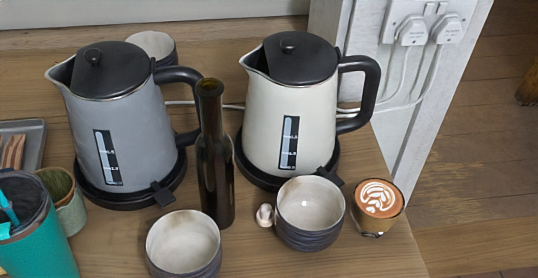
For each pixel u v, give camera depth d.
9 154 0.824
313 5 1.010
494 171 2.035
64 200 0.675
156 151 0.737
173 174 0.807
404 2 0.784
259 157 0.780
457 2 0.799
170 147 0.769
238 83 0.980
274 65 0.682
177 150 0.804
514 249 1.794
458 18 0.813
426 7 0.790
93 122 0.663
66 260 0.626
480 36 2.661
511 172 2.035
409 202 1.914
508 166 2.056
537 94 2.247
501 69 2.479
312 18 1.029
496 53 2.564
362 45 0.861
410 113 1.042
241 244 0.743
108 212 0.771
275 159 0.766
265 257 0.730
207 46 1.054
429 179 1.993
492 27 2.719
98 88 0.638
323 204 0.770
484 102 2.311
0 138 0.852
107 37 1.063
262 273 0.713
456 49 0.902
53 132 0.877
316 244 0.692
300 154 0.756
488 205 1.920
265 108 0.712
